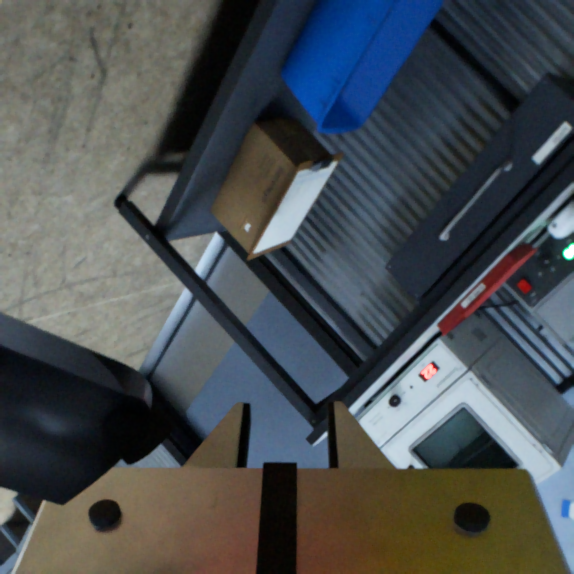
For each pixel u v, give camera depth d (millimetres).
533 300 1457
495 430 1581
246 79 1439
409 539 106
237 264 2476
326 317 2211
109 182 1656
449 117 1742
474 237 1239
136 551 109
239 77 1421
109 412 93
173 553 108
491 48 1626
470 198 1215
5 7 1084
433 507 111
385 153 1875
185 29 1424
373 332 2132
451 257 1279
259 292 2471
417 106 1779
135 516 115
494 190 1186
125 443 93
